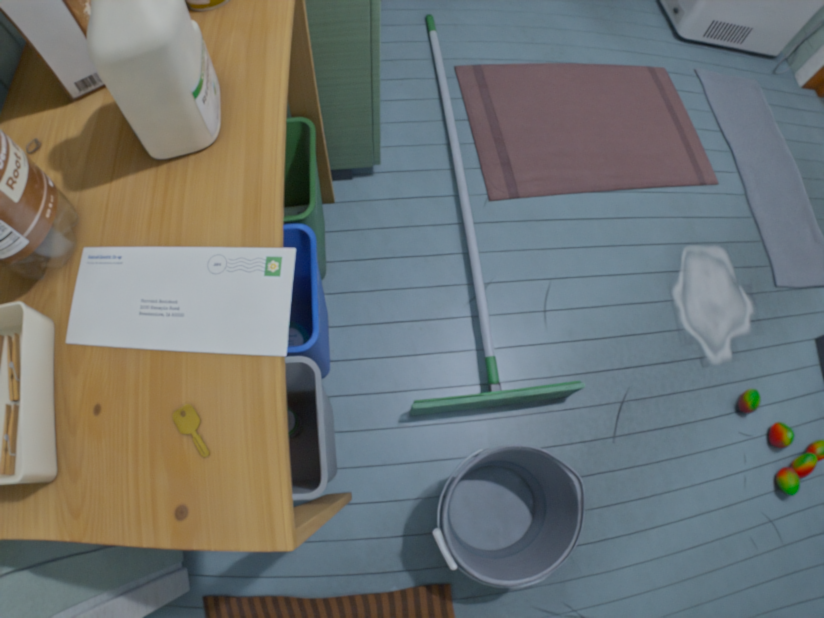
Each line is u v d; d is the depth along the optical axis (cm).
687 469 123.8
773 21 155.0
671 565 115.6
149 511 41.6
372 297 133.2
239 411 45.2
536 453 99.9
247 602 106.8
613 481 122.2
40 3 41.1
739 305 139.5
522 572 95.3
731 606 111.9
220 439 44.3
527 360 130.6
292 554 112.5
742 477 123.6
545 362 130.7
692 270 141.7
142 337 46.4
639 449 125.0
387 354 129.0
